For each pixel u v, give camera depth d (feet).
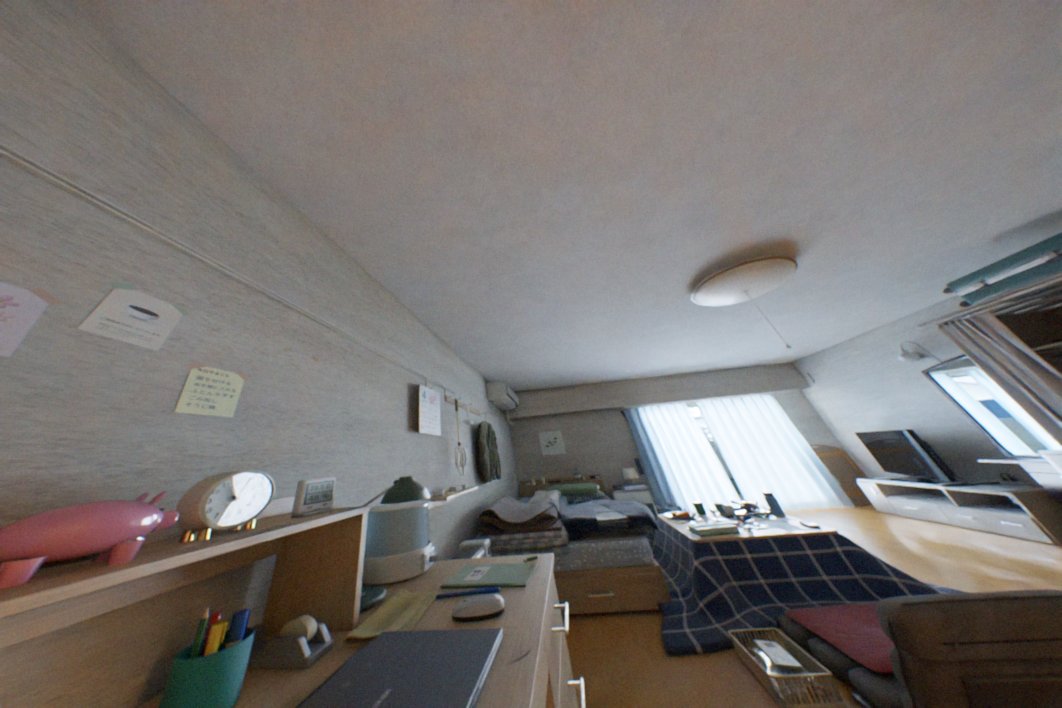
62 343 1.462
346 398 3.365
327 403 3.065
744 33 2.241
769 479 10.805
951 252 5.448
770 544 5.166
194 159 2.336
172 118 2.248
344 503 2.956
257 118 2.492
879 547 6.558
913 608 2.375
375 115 2.547
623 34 2.187
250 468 2.173
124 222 1.814
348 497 3.027
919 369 8.461
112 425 1.557
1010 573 5.004
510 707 1.163
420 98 2.457
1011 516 6.395
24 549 0.964
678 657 3.746
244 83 2.267
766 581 4.871
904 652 2.428
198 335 2.056
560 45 2.215
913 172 3.627
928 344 8.127
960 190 3.982
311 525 1.726
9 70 1.513
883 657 3.016
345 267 3.984
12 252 1.384
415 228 3.789
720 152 3.153
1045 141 3.371
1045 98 2.906
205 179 2.383
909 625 2.309
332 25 2.015
